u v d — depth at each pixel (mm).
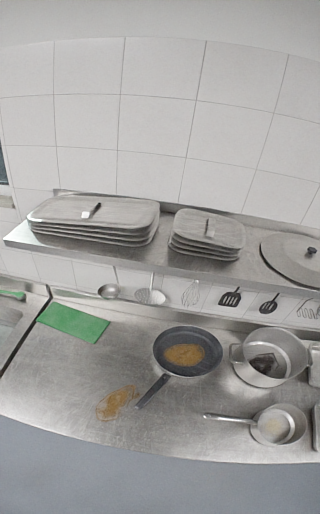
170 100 559
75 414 814
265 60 437
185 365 1022
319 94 466
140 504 1009
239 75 480
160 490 1100
